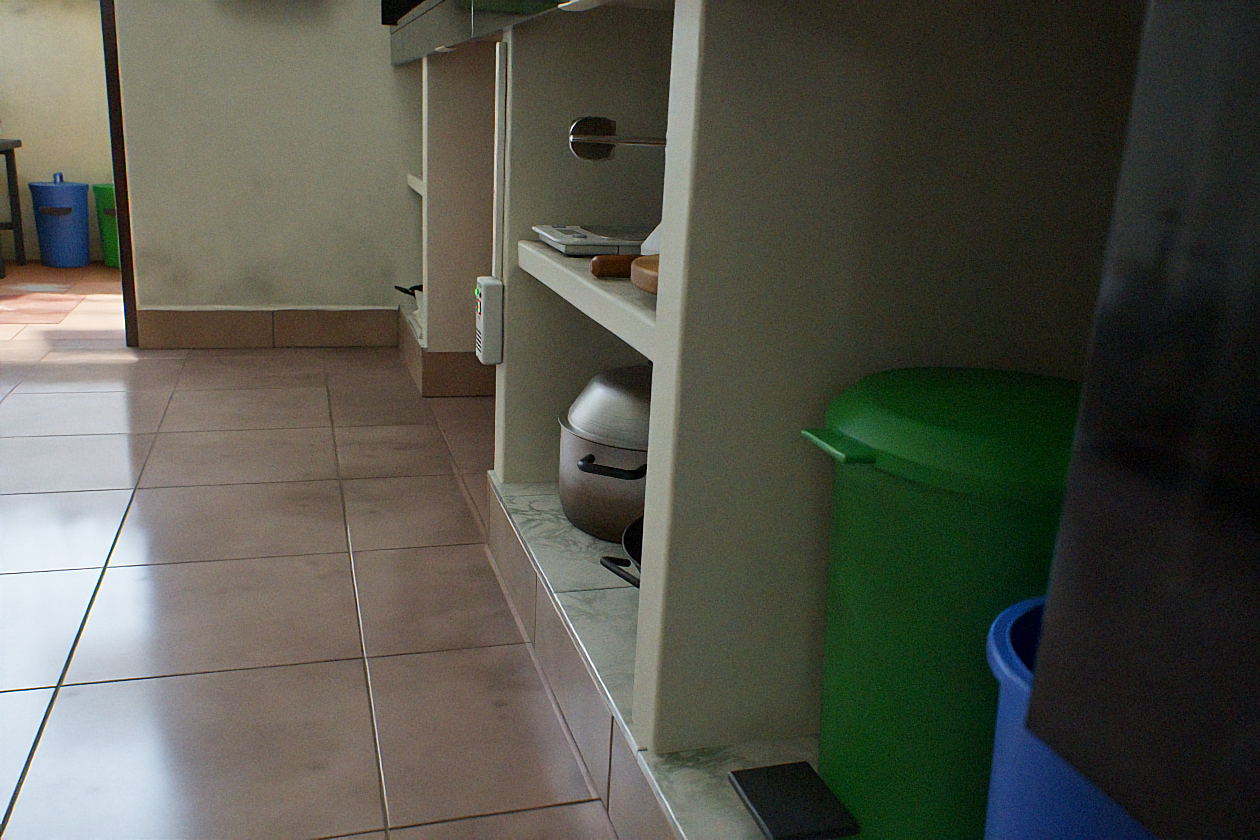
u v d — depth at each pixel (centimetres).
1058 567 35.1
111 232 368.2
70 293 322.7
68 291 325.7
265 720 106.8
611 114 136.1
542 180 135.9
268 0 245.6
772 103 73.3
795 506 82.9
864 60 74.4
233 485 170.9
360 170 261.8
